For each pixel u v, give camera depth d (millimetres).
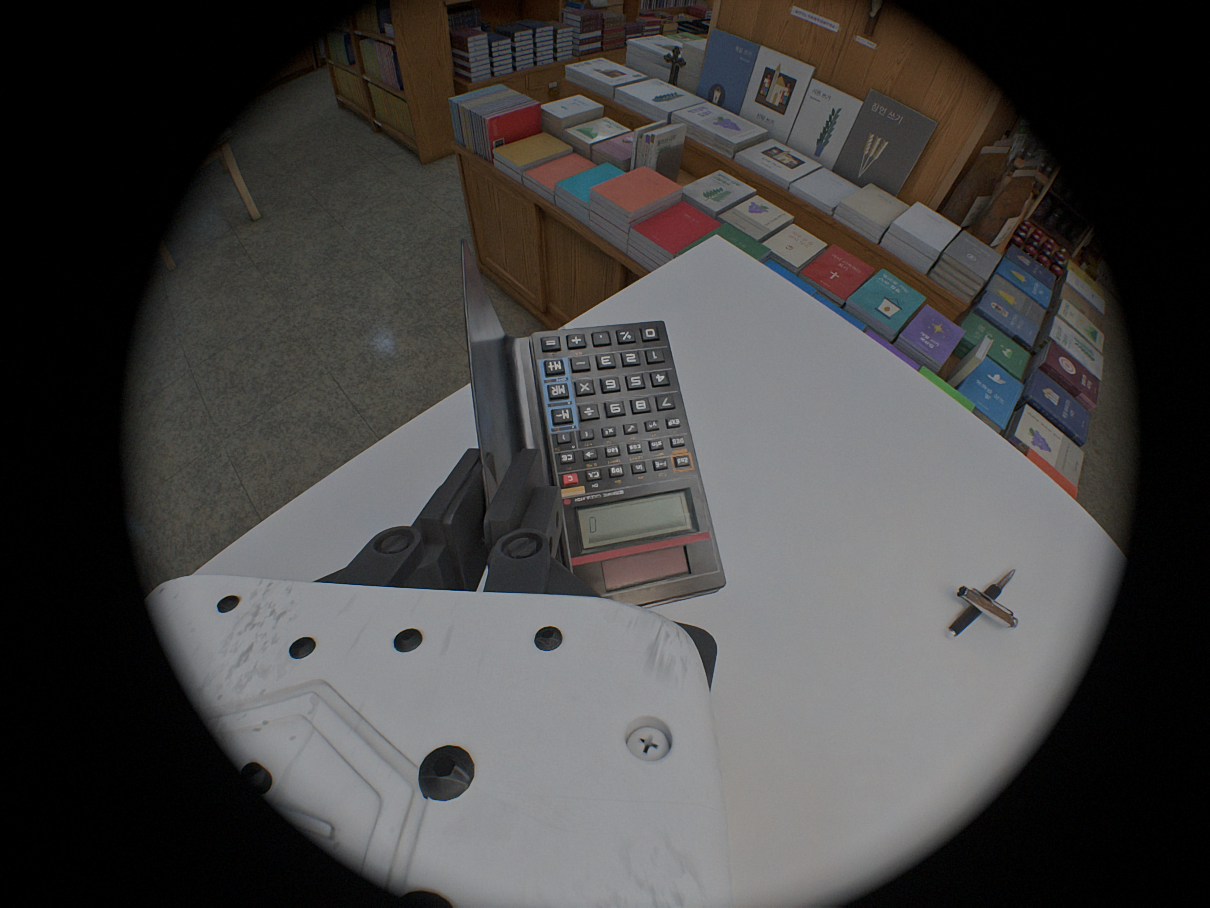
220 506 1288
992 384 1004
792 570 503
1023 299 1211
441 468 525
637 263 1177
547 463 211
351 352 1650
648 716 50
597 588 192
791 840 364
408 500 501
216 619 57
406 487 509
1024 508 577
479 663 55
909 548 530
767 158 1296
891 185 1228
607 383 218
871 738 416
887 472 584
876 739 416
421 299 1823
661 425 218
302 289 1801
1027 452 893
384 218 2093
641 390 222
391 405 1546
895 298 1075
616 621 62
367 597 64
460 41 2030
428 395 1583
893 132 1141
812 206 1223
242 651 53
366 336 1696
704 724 51
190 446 1378
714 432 590
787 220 1201
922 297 1093
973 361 929
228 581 65
